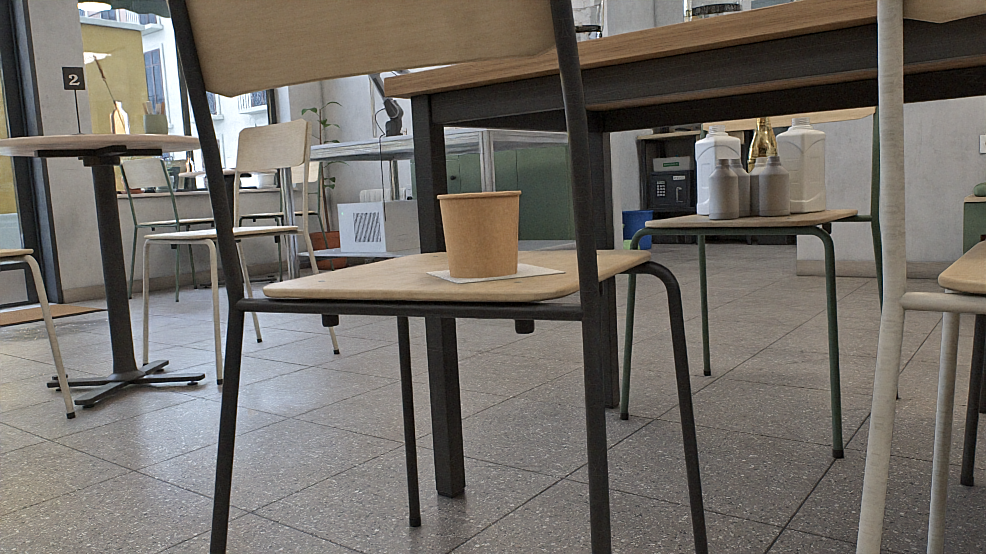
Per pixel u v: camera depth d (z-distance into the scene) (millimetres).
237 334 836
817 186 1656
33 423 1959
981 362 1253
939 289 3260
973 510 1181
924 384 1869
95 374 2503
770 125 1755
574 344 2555
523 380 2120
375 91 5626
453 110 1235
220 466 831
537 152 4349
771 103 1508
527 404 1885
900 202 622
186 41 767
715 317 2901
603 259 913
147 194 4838
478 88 1199
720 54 962
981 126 3386
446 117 1246
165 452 1671
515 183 4468
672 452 1501
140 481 1503
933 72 1335
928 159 3526
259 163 2720
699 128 6293
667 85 1009
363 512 1298
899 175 618
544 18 620
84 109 4535
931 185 3531
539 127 1540
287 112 5758
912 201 3586
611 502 1283
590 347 657
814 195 1650
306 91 5859
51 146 2016
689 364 2197
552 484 1375
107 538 1251
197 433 1796
